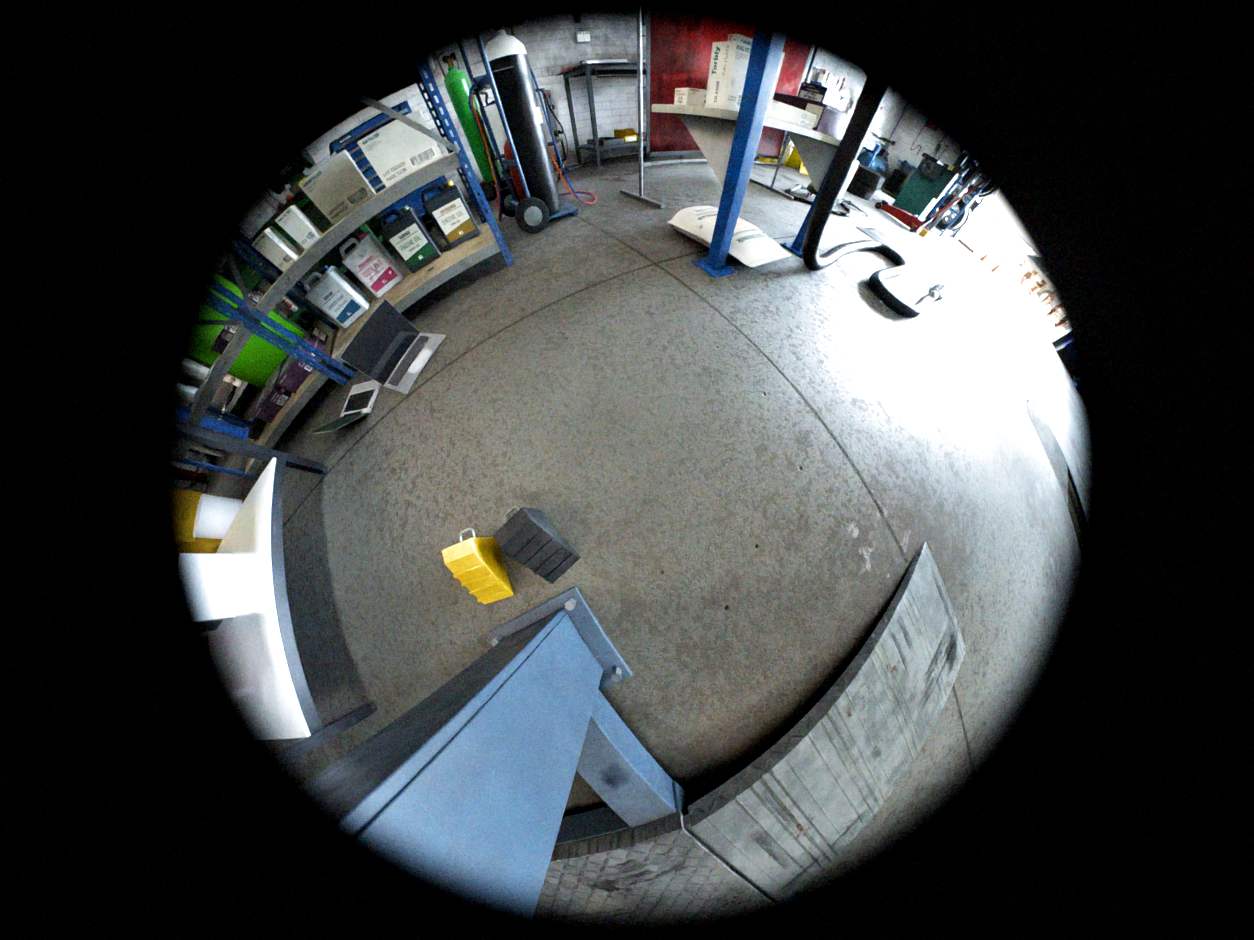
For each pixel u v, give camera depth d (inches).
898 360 25.08
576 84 31.43
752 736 14.26
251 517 13.14
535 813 3.97
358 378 29.32
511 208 40.14
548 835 3.46
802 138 16.40
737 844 6.75
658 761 14.10
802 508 20.17
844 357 25.09
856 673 12.61
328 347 26.10
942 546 17.26
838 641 16.21
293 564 20.00
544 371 25.66
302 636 16.66
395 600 18.98
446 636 18.02
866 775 8.35
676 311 27.56
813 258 26.27
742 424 22.78
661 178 47.89
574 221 38.20
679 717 15.50
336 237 13.07
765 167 59.88
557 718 8.83
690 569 19.36
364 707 13.49
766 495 20.73
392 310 23.74
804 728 11.37
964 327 29.03
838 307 28.16
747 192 44.42
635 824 8.91
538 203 31.83
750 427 22.66
